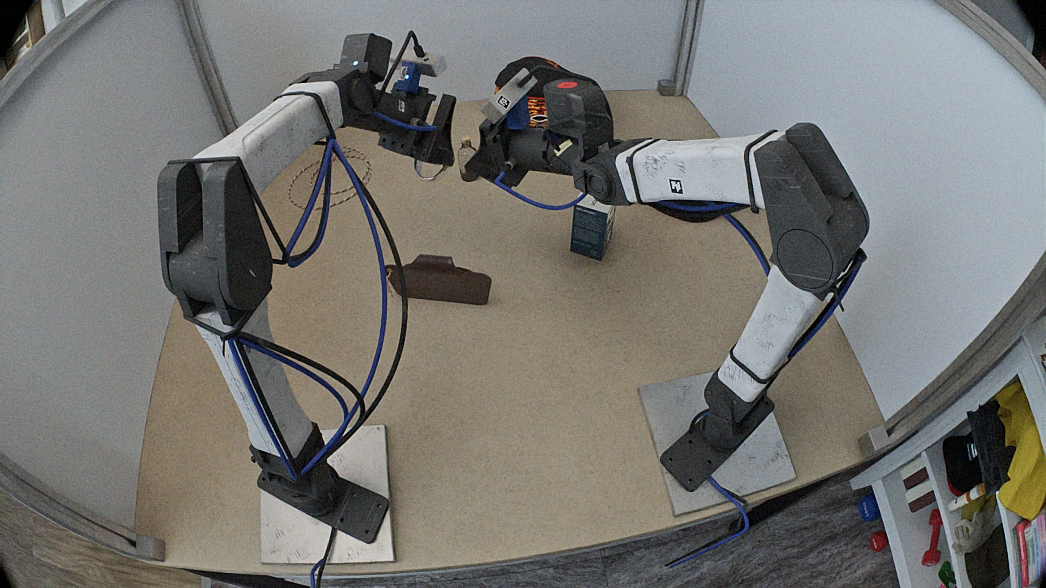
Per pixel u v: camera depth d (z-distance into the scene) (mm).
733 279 842
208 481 617
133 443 615
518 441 673
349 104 484
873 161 616
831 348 751
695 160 415
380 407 703
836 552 1131
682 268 857
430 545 584
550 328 784
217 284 333
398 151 650
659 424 670
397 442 670
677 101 1219
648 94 1235
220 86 975
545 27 1065
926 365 556
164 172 314
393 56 605
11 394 332
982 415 722
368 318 798
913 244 562
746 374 508
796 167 323
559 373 736
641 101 1210
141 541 509
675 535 1217
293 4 878
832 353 744
